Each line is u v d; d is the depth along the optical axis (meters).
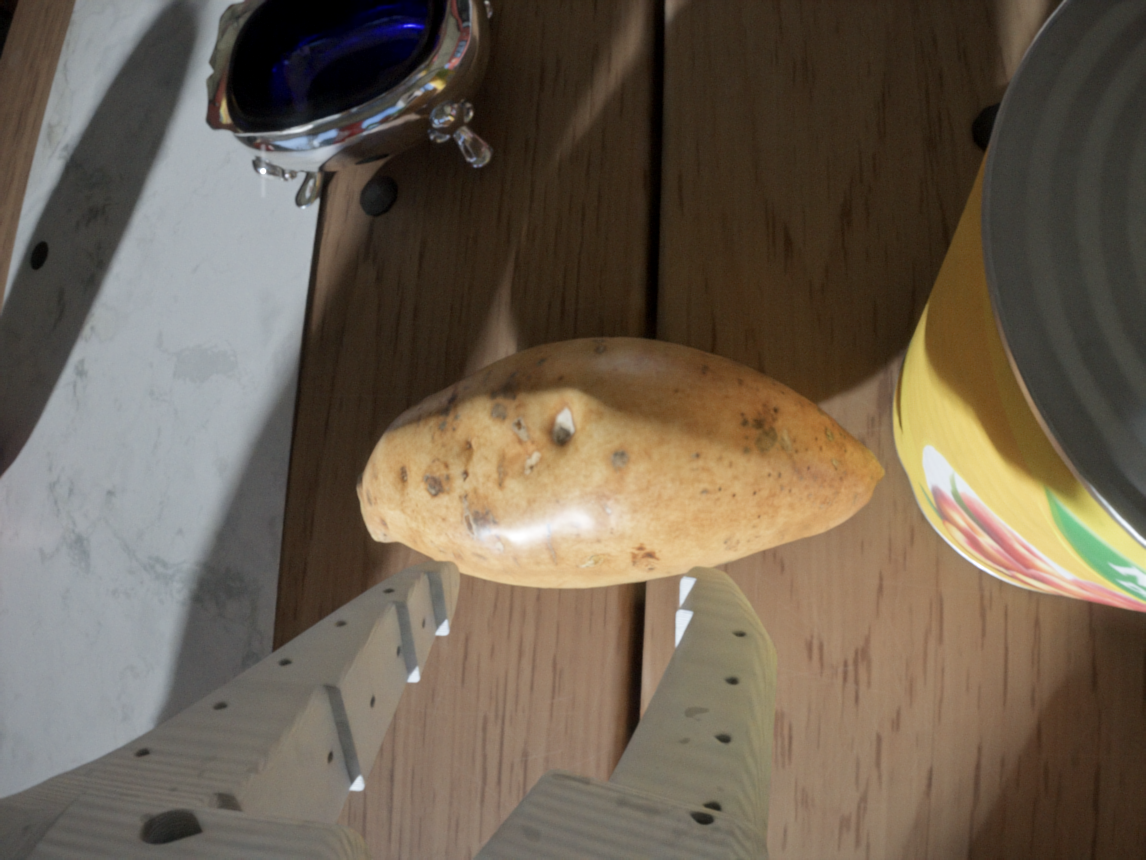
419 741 0.186
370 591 0.103
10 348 0.272
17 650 0.245
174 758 0.068
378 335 0.209
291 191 0.228
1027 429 0.066
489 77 0.210
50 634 0.239
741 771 0.066
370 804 0.188
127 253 0.253
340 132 0.183
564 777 0.054
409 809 0.184
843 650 0.155
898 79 0.169
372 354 0.209
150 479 0.231
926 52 0.167
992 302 0.063
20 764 0.237
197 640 0.214
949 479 0.110
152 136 0.259
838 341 0.165
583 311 0.188
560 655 0.176
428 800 0.182
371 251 0.215
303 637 0.091
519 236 0.198
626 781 0.065
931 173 0.163
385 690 0.095
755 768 0.067
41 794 0.059
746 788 0.064
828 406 0.164
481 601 0.186
